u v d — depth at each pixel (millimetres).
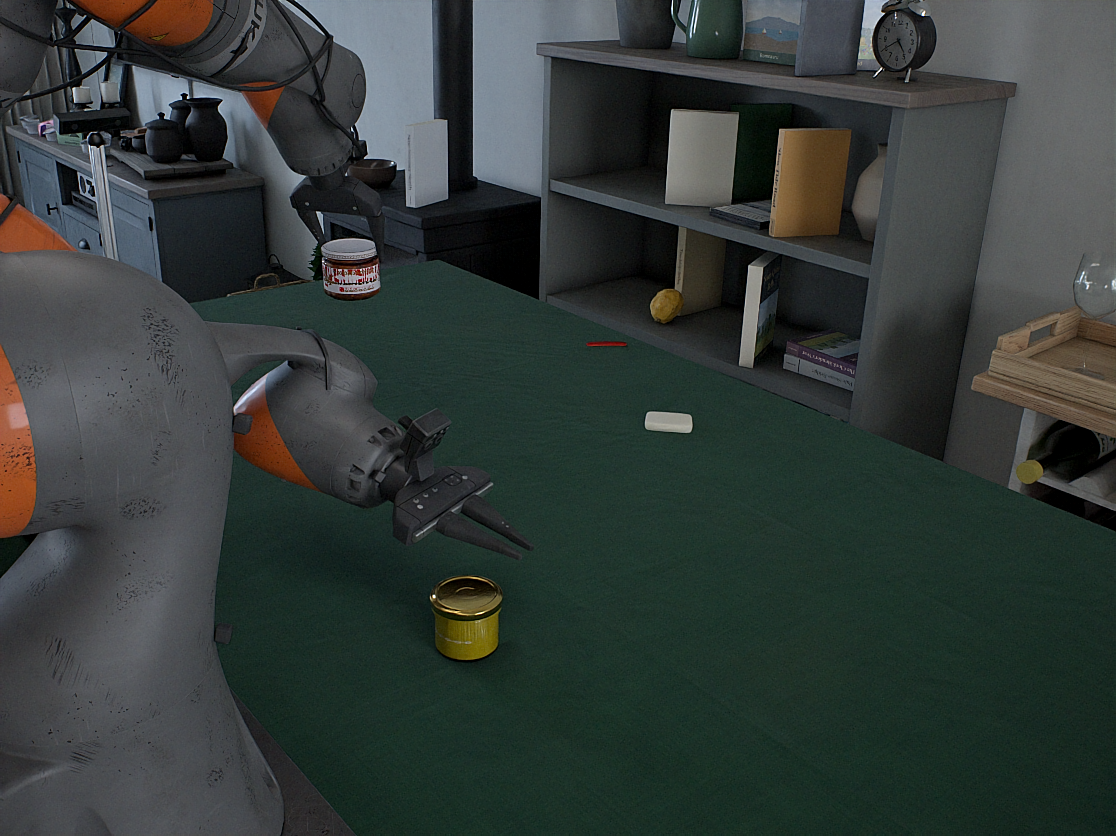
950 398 2091
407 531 1109
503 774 948
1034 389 1637
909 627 1174
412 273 2355
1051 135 1857
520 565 1267
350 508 1381
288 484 1436
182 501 685
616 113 2452
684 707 1039
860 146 2120
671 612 1187
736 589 1234
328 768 948
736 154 2213
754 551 1313
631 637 1142
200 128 4023
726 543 1328
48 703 674
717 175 2155
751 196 2260
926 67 2001
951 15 1941
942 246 1894
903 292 1859
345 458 1161
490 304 2171
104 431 623
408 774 944
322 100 1377
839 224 1994
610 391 1768
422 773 946
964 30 1929
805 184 1943
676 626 1163
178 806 729
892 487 1481
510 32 2867
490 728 1003
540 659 1102
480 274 2710
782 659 1114
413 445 1133
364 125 3523
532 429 1621
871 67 1959
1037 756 988
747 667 1100
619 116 2461
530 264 2805
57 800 686
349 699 1035
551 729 1004
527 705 1035
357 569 1248
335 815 848
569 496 1429
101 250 4429
